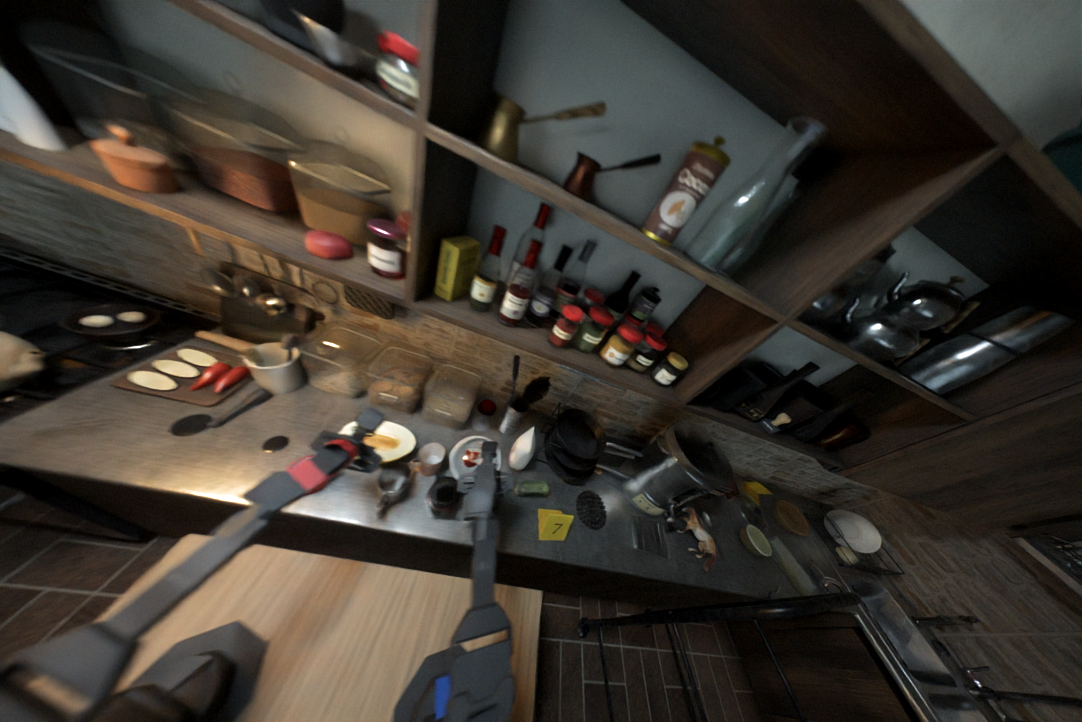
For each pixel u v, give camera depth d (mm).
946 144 388
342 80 341
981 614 1217
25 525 958
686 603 1396
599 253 759
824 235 519
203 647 506
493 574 461
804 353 953
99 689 256
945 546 1362
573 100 553
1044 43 482
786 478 1601
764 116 552
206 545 347
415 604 670
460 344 1033
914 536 1457
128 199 453
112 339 776
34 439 588
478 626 403
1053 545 1121
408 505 788
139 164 448
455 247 536
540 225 621
